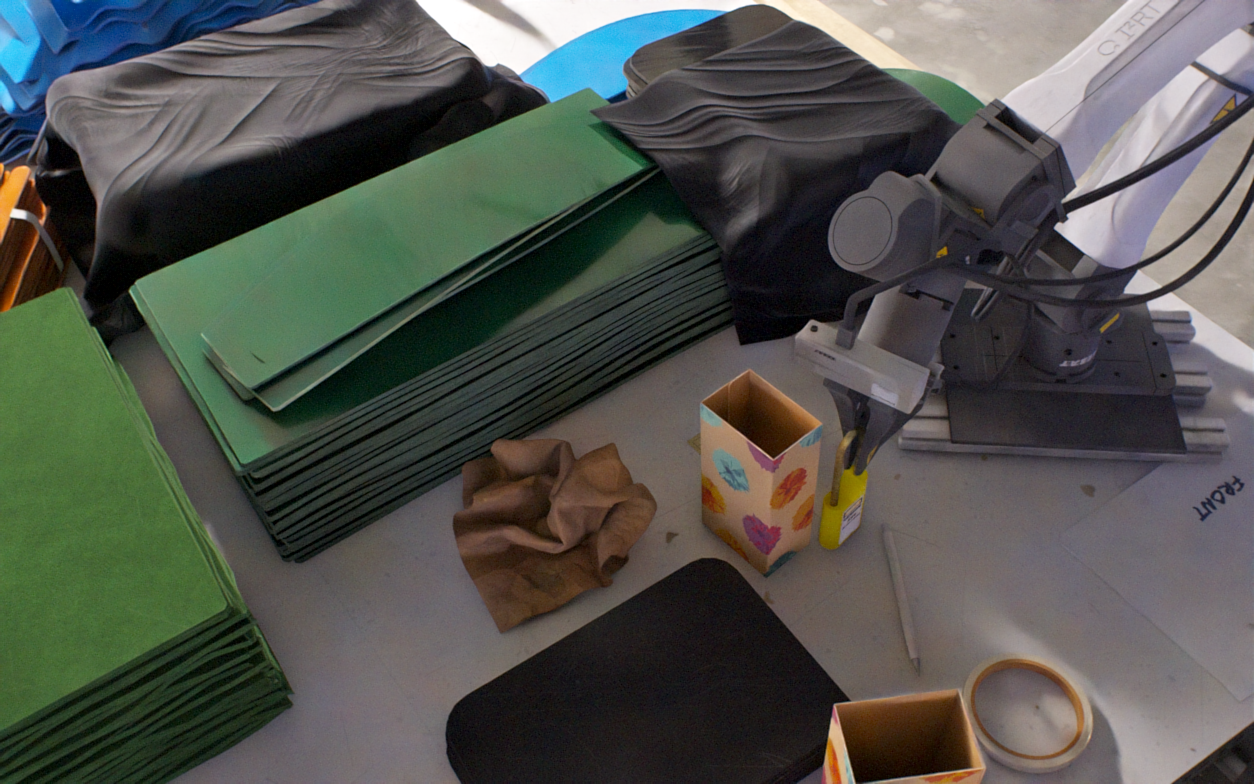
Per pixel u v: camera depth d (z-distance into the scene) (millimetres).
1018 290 801
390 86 1243
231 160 1155
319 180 1201
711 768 822
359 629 957
